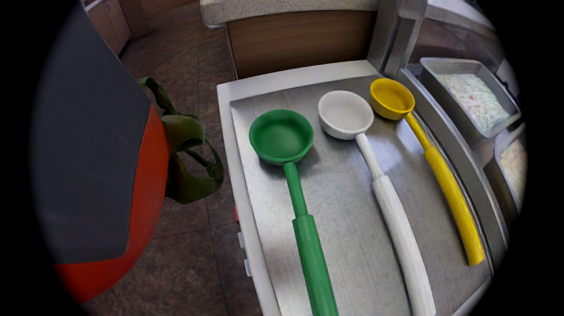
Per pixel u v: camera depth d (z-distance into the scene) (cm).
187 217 96.4
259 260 16.5
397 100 24.8
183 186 5.5
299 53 31.0
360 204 18.4
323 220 17.8
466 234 13.8
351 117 23.6
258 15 23.6
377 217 17.6
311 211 18.3
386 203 16.0
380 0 22.7
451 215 16.6
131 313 66.2
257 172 20.7
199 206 99.6
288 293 14.5
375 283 14.3
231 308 72.9
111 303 67.0
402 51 23.8
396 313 12.4
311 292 12.9
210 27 39.7
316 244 14.5
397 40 23.9
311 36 28.8
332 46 31.1
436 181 18.9
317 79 28.9
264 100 26.2
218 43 188.0
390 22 23.0
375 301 13.4
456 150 19.1
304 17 25.8
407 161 20.6
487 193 14.6
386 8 22.4
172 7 219.1
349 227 17.3
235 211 22.4
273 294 14.8
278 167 20.9
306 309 13.7
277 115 21.8
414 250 13.5
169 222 94.9
